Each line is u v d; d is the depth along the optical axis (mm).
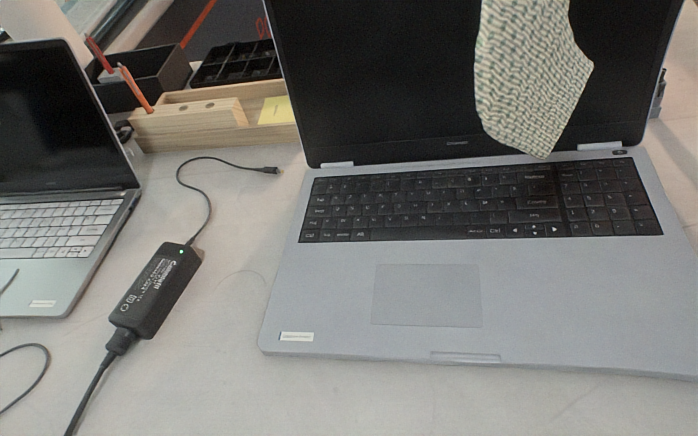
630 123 505
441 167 558
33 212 694
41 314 549
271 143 696
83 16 1179
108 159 662
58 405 476
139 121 712
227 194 641
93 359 504
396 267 475
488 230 481
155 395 458
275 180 639
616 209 463
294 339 446
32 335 547
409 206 529
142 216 650
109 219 642
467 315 422
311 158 609
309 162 614
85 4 1239
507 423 371
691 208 465
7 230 677
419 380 409
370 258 490
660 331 377
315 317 457
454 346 406
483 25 189
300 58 529
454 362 402
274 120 711
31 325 558
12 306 569
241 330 486
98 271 595
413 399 400
